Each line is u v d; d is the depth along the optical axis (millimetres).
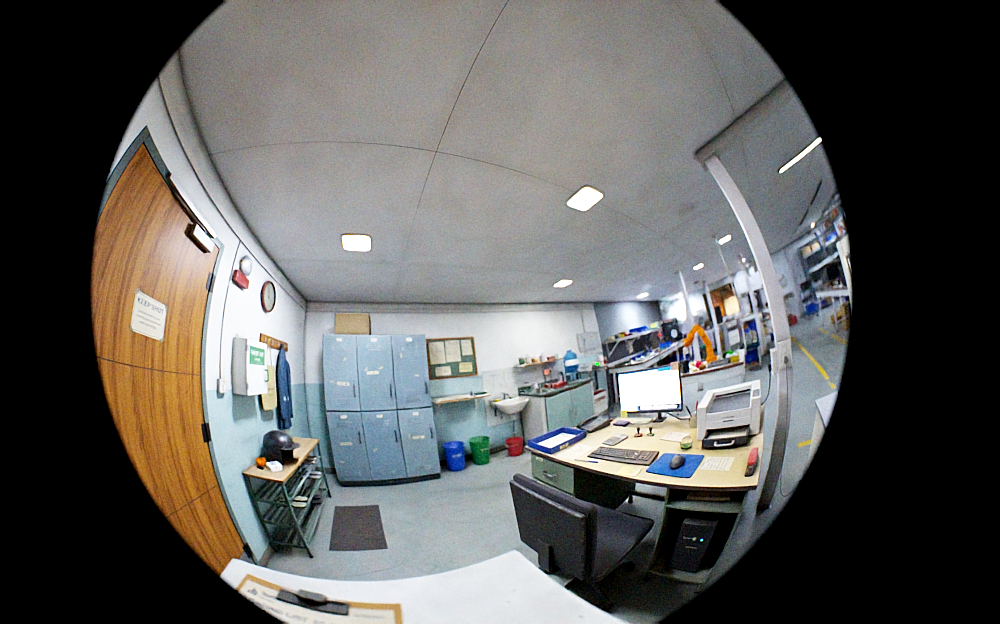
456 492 1755
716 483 251
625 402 1174
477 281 2643
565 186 1233
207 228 594
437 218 1449
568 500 463
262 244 1278
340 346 2203
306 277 1949
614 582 296
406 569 634
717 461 345
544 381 3513
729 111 401
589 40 398
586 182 1193
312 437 2021
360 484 1746
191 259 511
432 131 825
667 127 695
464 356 3168
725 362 1309
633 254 2301
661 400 936
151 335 233
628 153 932
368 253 1740
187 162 329
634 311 5276
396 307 3050
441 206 1338
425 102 682
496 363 3322
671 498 416
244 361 896
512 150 969
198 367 522
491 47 477
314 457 1441
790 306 2015
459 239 1734
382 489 1748
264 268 1360
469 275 2445
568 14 314
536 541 510
